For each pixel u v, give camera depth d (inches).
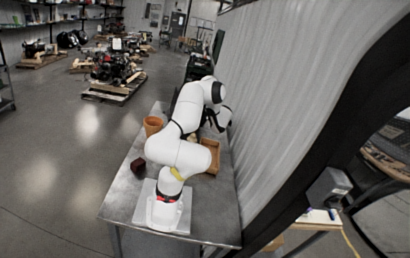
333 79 17.40
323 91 19.38
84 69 178.12
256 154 36.79
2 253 42.93
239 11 79.07
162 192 29.75
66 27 270.43
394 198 61.81
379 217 64.66
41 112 110.74
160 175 29.00
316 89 20.63
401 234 59.12
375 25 12.61
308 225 35.59
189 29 459.78
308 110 22.09
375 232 64.88
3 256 42.42
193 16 437.33
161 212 29.53
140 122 121.10
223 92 29.76
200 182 41.23
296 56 26.63
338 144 15.10
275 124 31.37
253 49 50.99
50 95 131.36
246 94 51.92
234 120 58.68
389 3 12.53
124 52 191.73
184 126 25.99
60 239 53.36
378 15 12.84
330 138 16.44
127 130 111.44
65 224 58.37
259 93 41.90
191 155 24.71
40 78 156.53
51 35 226.94
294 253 47.12
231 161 49.21
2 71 164.77
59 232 55.27
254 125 39.84
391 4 12.40
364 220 69.63
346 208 80.88
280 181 25.79
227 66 87.69
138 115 127.86
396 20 11.77
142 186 36.84
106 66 122.00
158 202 30.16
